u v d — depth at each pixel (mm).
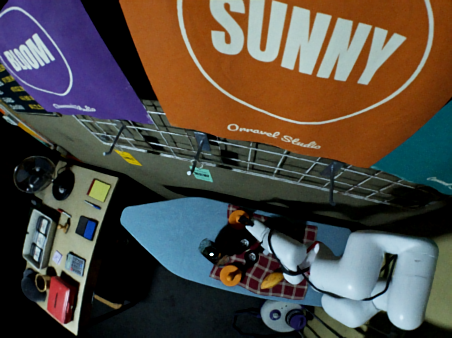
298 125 211
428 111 134
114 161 882
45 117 551
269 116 216
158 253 799
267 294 727
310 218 1004
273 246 554
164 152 613
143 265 1578
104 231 1477
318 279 382
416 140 181
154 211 866
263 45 133
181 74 182
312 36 111
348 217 818
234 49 144
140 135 531
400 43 90
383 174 398
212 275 762
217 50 146
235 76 171
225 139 446
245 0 103
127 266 1367
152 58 179
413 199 459
